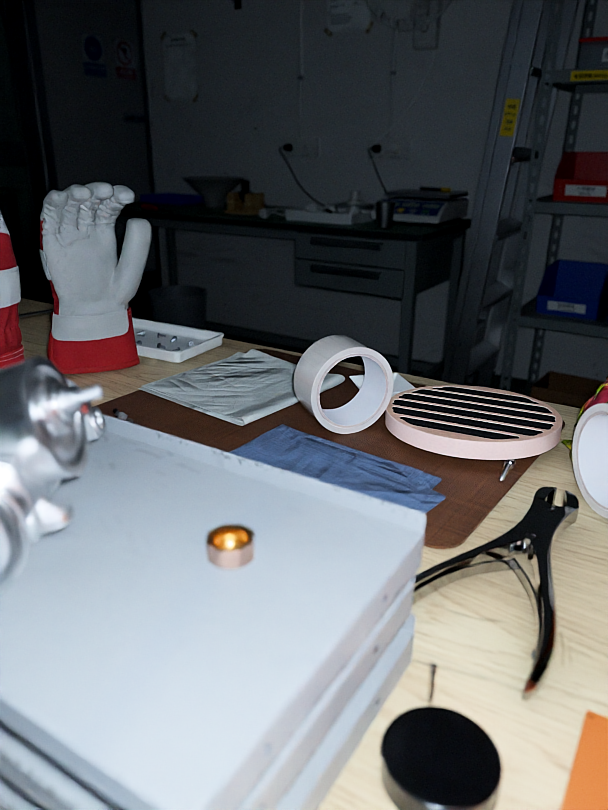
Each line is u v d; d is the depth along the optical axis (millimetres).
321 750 297
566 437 674
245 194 2752
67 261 782
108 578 305
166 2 3151
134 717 232
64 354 826
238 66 3055
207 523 350
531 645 392
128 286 828
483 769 296
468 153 2628
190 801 202
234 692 243
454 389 744
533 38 1953
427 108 2657
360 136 2848
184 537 338
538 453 607
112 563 316
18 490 289
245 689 244
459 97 2578
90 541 333
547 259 2577
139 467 410
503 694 357
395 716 342
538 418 651
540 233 2580
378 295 2443
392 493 548
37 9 3866
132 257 814
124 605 288
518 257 2165
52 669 252
